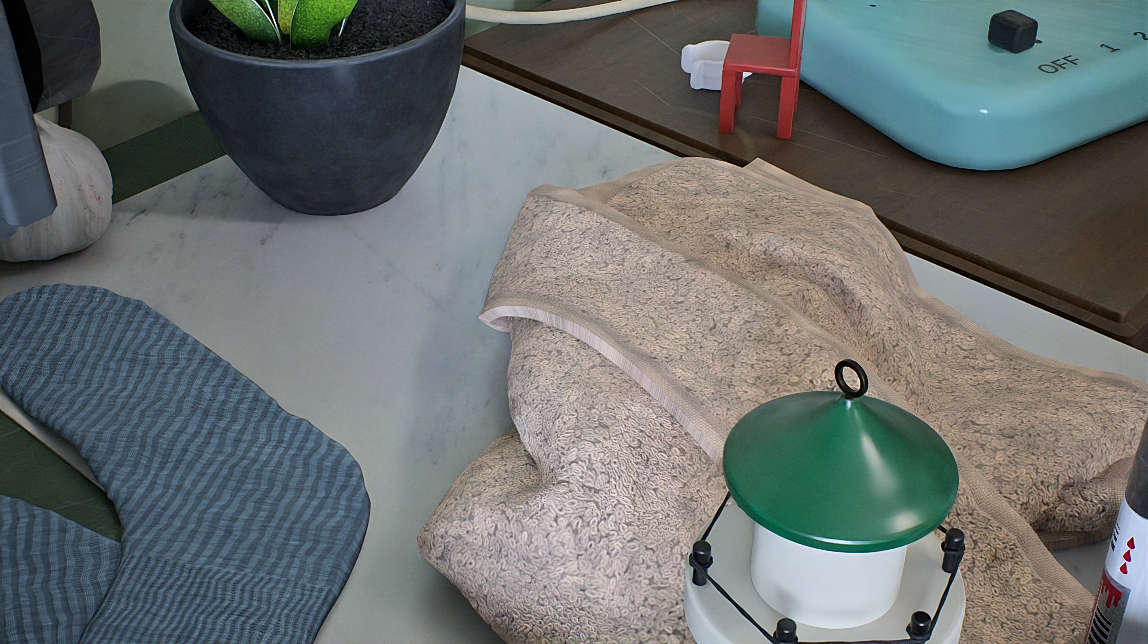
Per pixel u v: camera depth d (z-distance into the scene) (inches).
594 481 15.59
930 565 11.94
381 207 23.56
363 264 22.25
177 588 16.56
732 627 11.40
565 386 16.77
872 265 20.15
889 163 26.48
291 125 21.38
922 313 20.96
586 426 16.14
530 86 29.22
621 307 18.03
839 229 20.84
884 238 21.66
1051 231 24.68
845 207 22.15
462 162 24.72
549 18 30.11
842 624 11.37
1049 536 17.36
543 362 17.28
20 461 18.71
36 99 12.23
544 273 19.07
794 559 11.14
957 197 25.54
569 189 20.87
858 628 11.39
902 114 26.23
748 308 17.78
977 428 17.67
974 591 15.59
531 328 18.14
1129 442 17.62
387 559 17.29
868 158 26.62
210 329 20.91
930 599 11.64
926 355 20.18
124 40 26.09
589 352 17.34
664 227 21.66
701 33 30.78
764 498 10.79
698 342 17.44
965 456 17.33
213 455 18.52
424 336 20.80
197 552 17.08
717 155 26.86
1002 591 15.62
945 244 24.39
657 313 17.94
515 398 17.06
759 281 19.86
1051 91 25.52
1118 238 24.52
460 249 22.60
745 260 20.05
